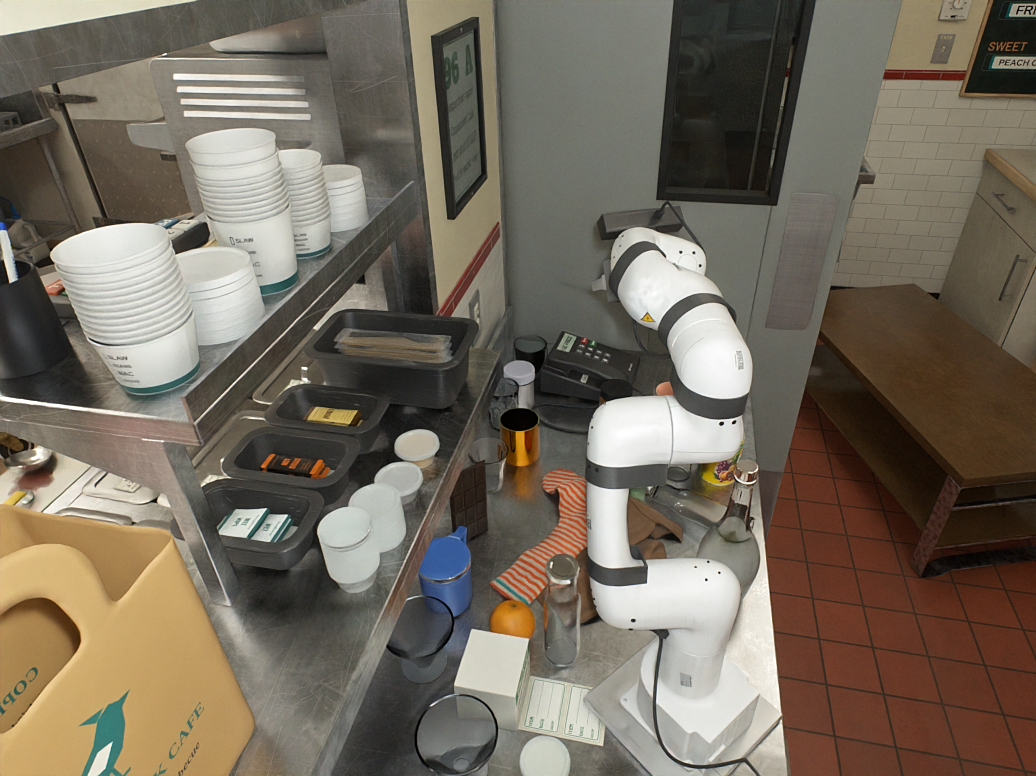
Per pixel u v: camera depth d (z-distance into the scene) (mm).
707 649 818
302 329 811
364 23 997
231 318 748
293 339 793
